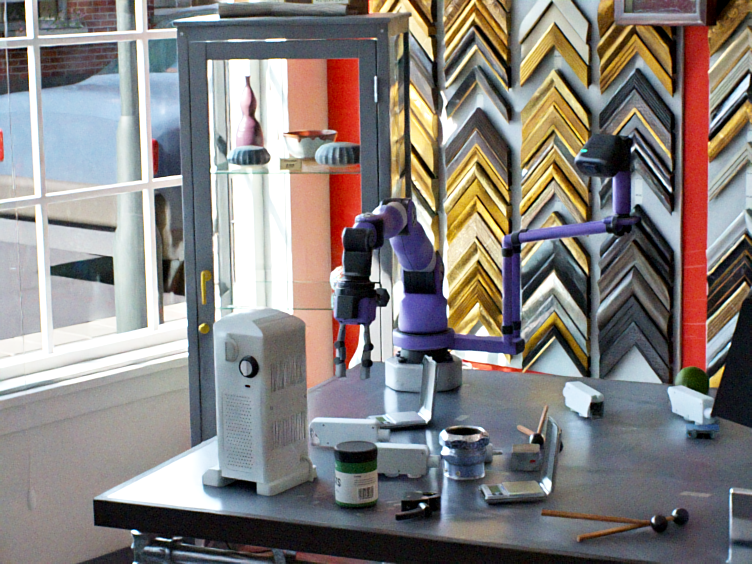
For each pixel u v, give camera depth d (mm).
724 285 4616
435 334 3443
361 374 3024
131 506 2770
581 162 3226
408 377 3439
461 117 5148
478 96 5096
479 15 5033
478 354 5223
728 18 4500
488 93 5048
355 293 3000
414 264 3375
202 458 3012
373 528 2622
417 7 5171
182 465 2972
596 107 4834
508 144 5048
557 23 4862
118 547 5031
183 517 2734
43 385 4777
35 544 4807
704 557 2464
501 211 5074
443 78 5173
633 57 4735
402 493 2790
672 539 2543
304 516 2684
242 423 2806
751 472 2864
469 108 5124
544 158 4952
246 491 2818
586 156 3216
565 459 2960
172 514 2741
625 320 4834
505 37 4981
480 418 3237
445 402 3359
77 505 4904
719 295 4630
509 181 5047
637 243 4786
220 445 2837
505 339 3418
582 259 4909
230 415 2817
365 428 3027
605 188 4823
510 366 5150
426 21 5149
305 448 2873
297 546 2659
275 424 2802
